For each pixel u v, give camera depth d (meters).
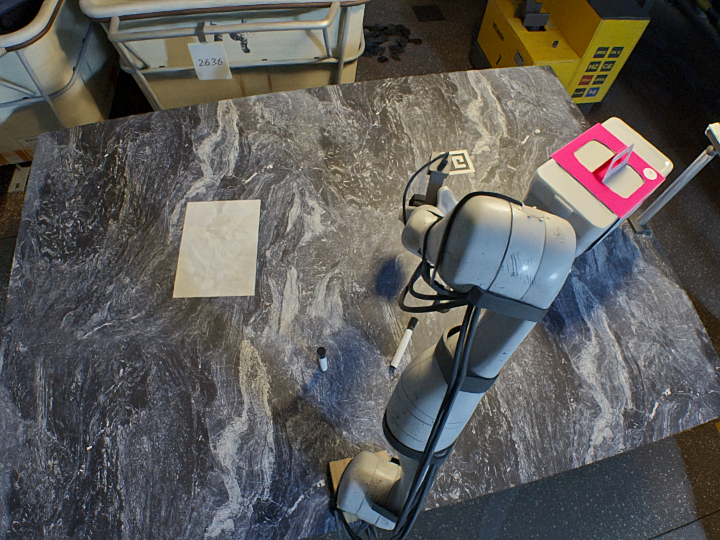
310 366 0.994
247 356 1.001
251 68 1.686
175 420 0.930
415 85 1.431
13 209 2.112
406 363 1.002
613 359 1.012
